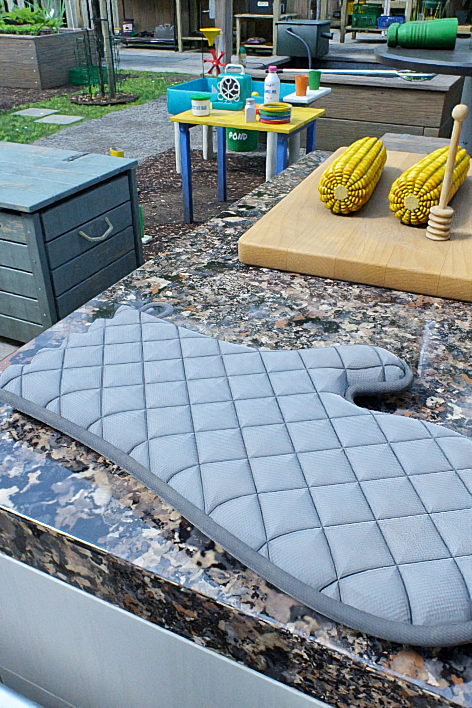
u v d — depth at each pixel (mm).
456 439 307
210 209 3360
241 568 276
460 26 9505
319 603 241
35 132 4815
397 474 286
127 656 323
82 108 5736
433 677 233
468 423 361
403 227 568
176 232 3076
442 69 1020
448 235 542
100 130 4969
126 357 373
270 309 481
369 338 443
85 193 1983
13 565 331
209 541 289
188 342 387
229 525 271
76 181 1941
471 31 9542
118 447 318
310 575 247
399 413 370
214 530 272
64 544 296
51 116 5430
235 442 306
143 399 337
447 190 522
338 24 11711
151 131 4929
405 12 10672
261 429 314
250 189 3655
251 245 539
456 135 498
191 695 312
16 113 5548
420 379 400
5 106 5838
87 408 334
